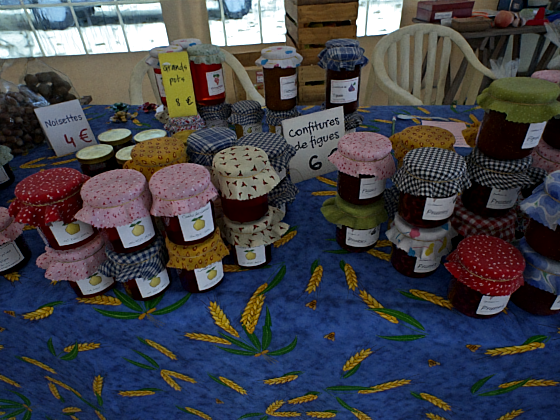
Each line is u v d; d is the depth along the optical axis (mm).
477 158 488
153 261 475
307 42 1864
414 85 1826
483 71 1686
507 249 441
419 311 480
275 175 472
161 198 424
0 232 532
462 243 453
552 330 450
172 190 414
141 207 427
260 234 505
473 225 522
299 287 522
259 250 526
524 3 2155
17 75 2303
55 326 529
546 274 426
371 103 2675
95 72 2343
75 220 441
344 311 484
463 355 461
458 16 2148
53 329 534
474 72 1797
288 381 547
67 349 557
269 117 859
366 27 2381
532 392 489
